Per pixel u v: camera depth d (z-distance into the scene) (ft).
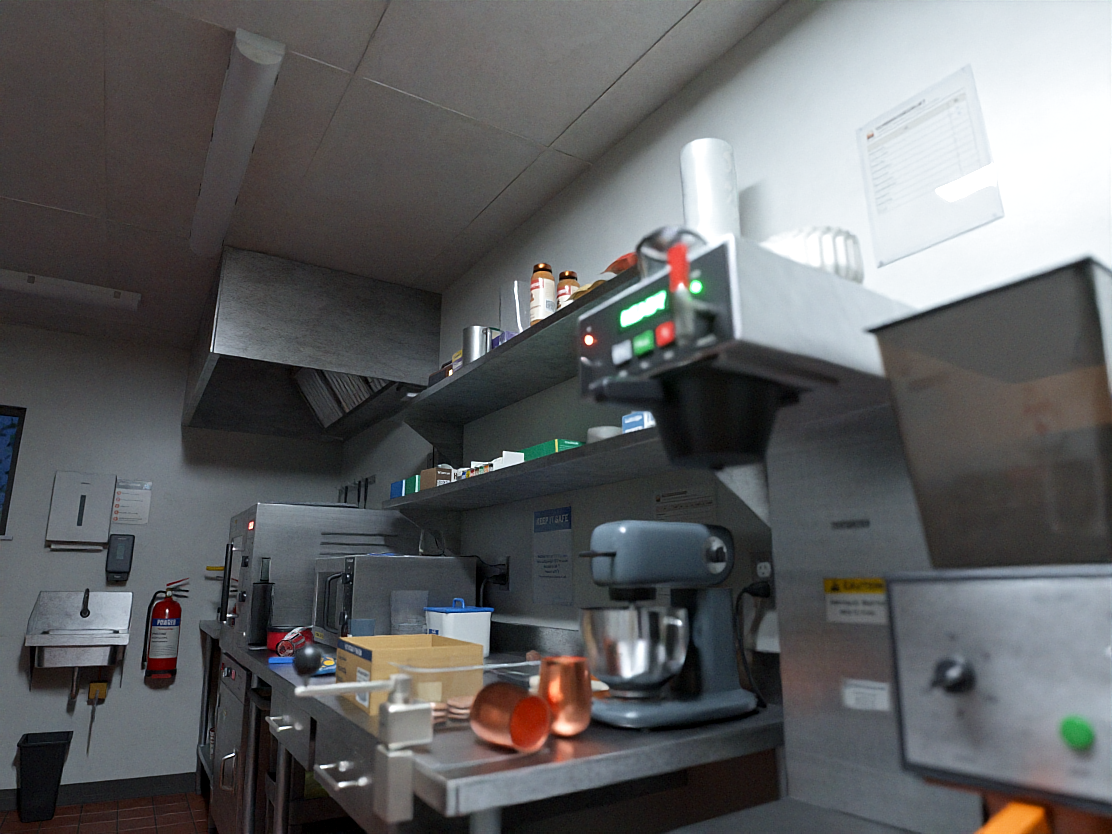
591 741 3.328
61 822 9.518
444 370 8.373
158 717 11.265
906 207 3.947
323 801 6.329
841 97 4.450
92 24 5.060
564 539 6.598
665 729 3.574
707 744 3.406
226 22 5.114
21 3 4.811
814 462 3.446
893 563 3.011
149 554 11.726
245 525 8.898
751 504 4.320
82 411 11.602
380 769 2.980
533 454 6.562
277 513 8.376
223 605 8.459
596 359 3.001
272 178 7.241
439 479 7.328
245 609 8.120
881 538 3.078
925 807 2.726
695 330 2.480
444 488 6.799
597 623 3.789
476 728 3.175
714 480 5.012
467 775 2.749
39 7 4.861
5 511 10.837
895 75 4.111
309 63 5.565
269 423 13.290
